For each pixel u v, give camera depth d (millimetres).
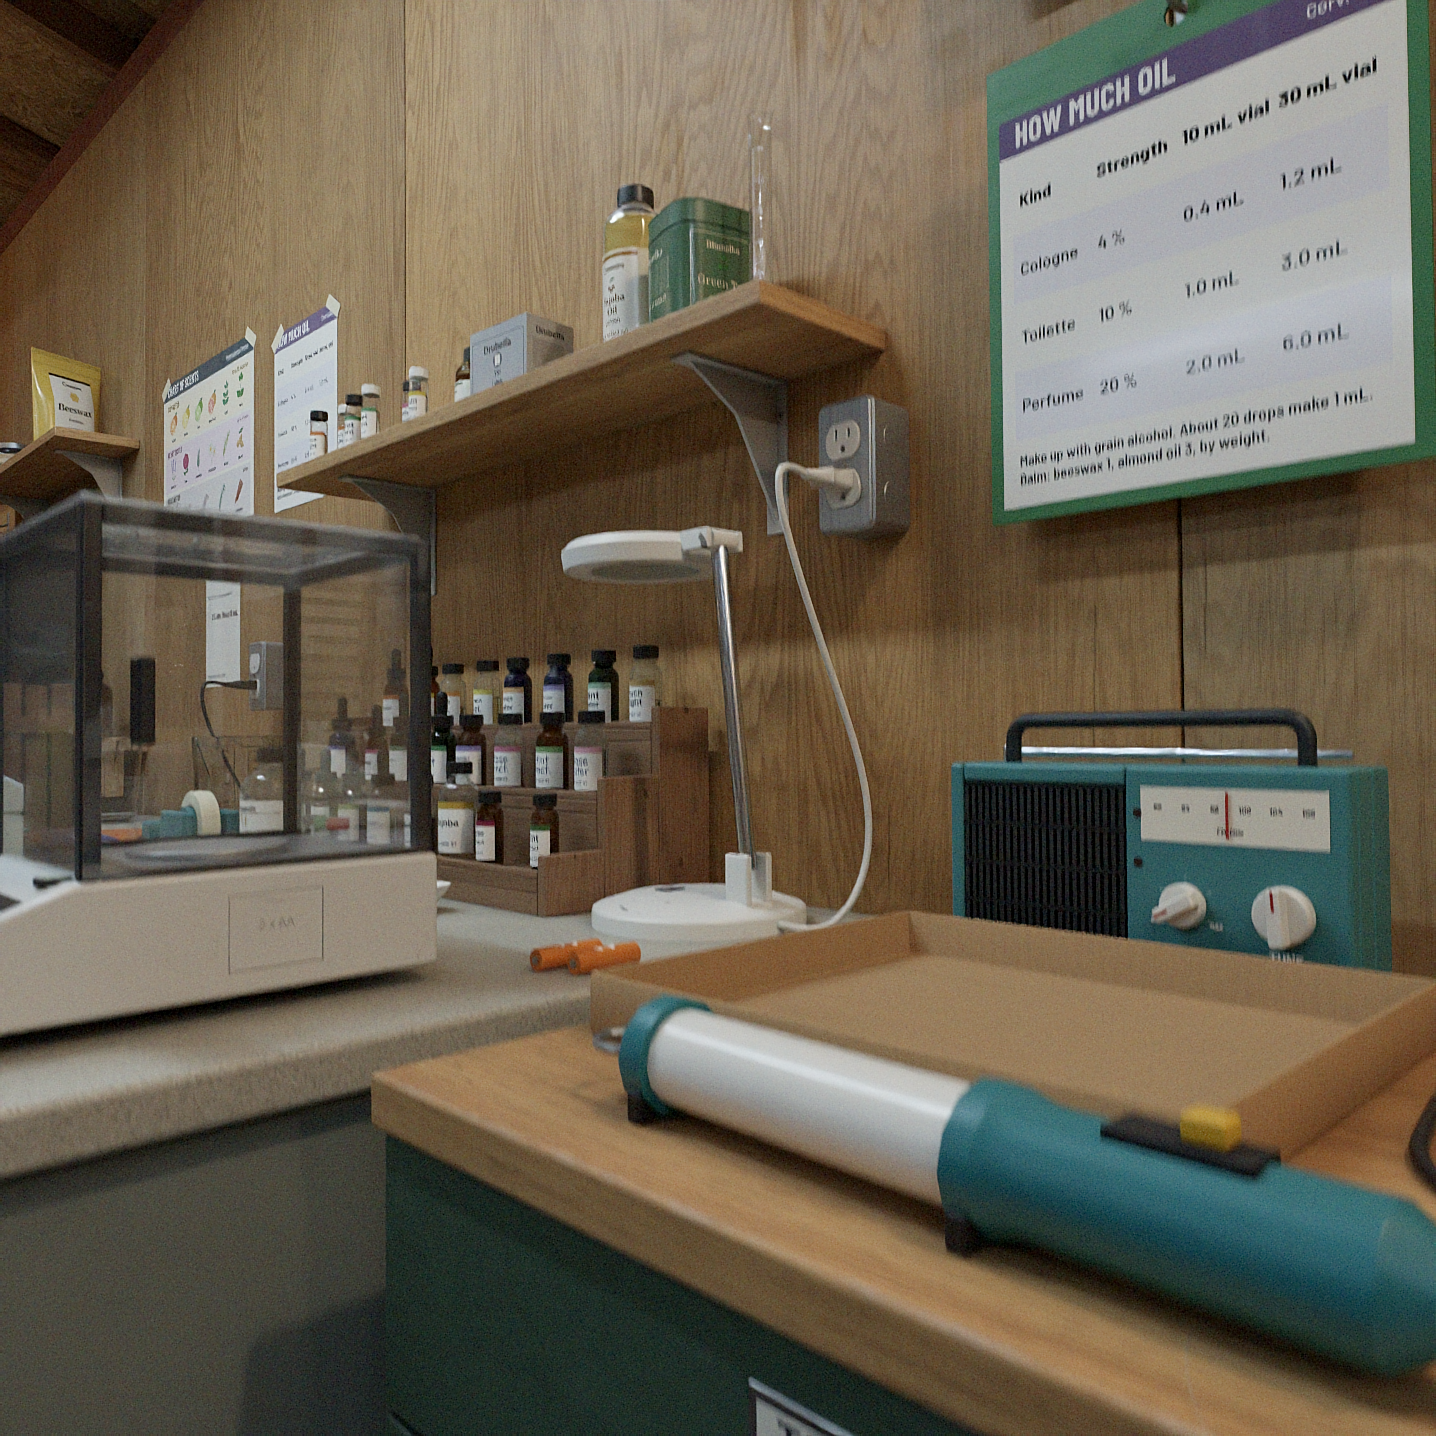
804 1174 373
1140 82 743
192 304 2047
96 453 2278
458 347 1397
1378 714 665
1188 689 745
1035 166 798
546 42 1270
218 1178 528
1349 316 652
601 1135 410
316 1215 561
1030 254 800
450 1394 448
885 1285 298
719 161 1068
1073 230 776
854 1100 349
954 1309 285
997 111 820
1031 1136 306
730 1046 396
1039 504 794
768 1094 374
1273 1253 254
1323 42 663
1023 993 614
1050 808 691
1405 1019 476
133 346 2279
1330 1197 256
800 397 992
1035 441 796
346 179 1617
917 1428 288
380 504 1390
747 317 848
